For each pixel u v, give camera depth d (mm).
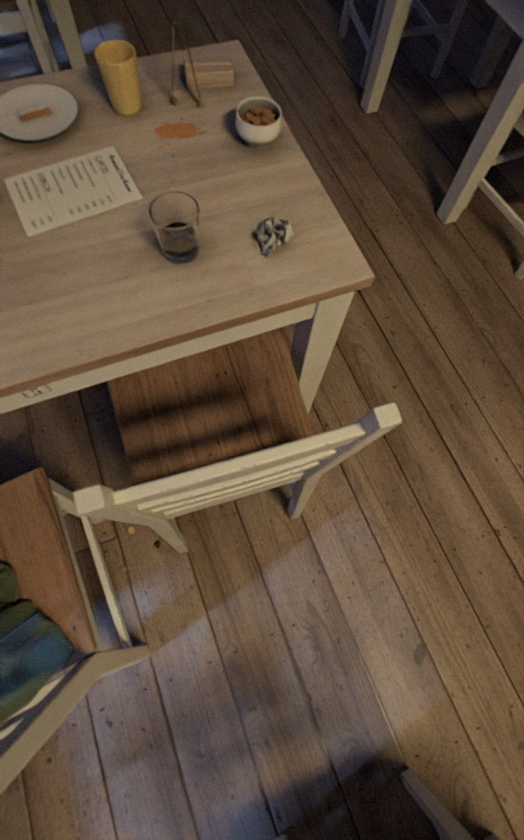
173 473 922
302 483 1008
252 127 830
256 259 778
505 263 1774
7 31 1566
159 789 1079
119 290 739
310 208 831
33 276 741
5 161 838
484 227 1843
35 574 835
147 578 1261
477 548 1339
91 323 712
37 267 749
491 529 1372
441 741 1146
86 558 1273
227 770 1100
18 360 680
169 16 2300
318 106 2085
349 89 2146
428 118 2092
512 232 1841
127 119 899
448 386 1547
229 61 937
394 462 1431
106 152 857
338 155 1964
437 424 1490
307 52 2242
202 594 1252
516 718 1174
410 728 1154
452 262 1763
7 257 753
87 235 780
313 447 533
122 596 1240
